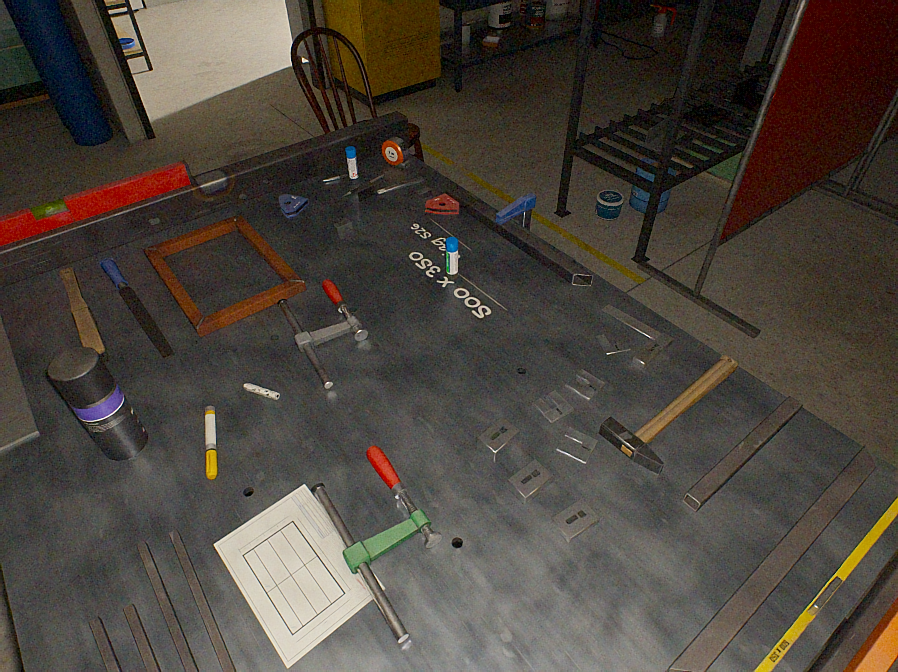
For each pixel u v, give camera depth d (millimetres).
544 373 1062
